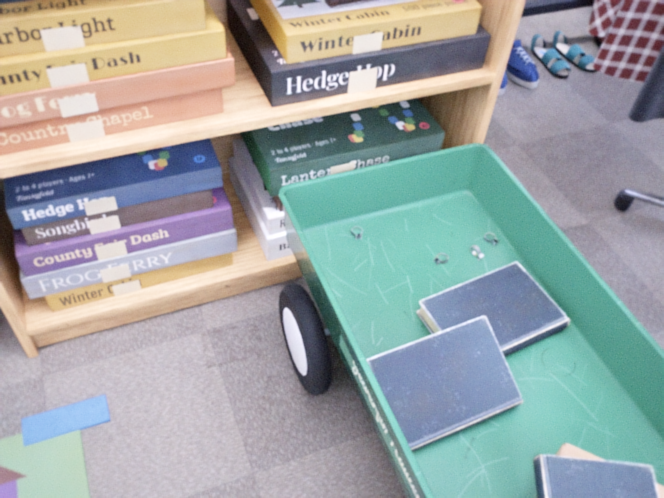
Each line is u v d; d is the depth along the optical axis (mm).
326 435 1110
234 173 1349
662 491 766
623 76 1173
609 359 962
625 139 1725
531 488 842
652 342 881
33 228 1024
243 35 1058
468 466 857
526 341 968
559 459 751
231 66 929
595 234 1477
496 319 986
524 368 965
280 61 974
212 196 1112
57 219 1023
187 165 1065
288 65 967
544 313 999
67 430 1087
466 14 1023
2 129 865
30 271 1069
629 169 1641
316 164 1142
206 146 1100
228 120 975
